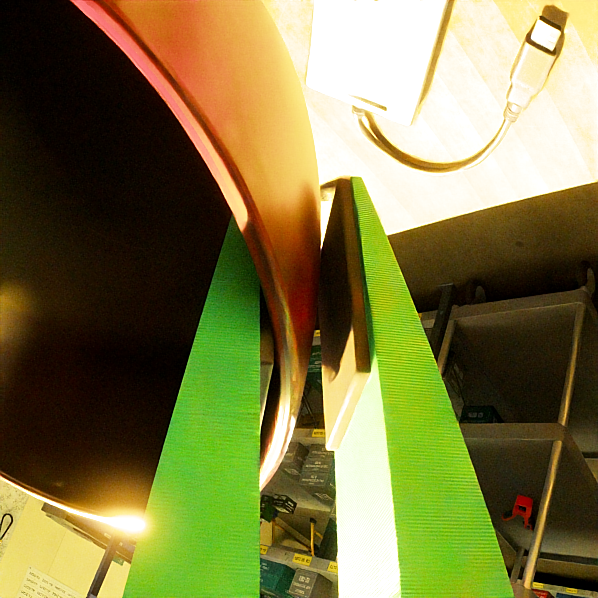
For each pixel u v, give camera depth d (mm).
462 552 62
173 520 61
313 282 83
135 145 140
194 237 149
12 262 154
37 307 156
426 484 66
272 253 67
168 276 153
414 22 257
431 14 249
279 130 71
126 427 146
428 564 61
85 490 141
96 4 51
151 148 139
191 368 70
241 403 68
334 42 289
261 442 104
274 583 1882
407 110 306
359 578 75
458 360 1961
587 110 261
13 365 152
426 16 251
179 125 132
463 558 62
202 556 59
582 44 233
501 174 327
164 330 151
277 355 78
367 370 75
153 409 145
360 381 77
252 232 65
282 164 70
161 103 129
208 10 62
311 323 84
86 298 158
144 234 155
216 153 59
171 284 153
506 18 244
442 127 320
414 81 287
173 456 64
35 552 4222
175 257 152
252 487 63
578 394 1741
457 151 329
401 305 78
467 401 2167
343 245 85
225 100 60
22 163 148
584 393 1721
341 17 273
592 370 1613
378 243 83
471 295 1744
